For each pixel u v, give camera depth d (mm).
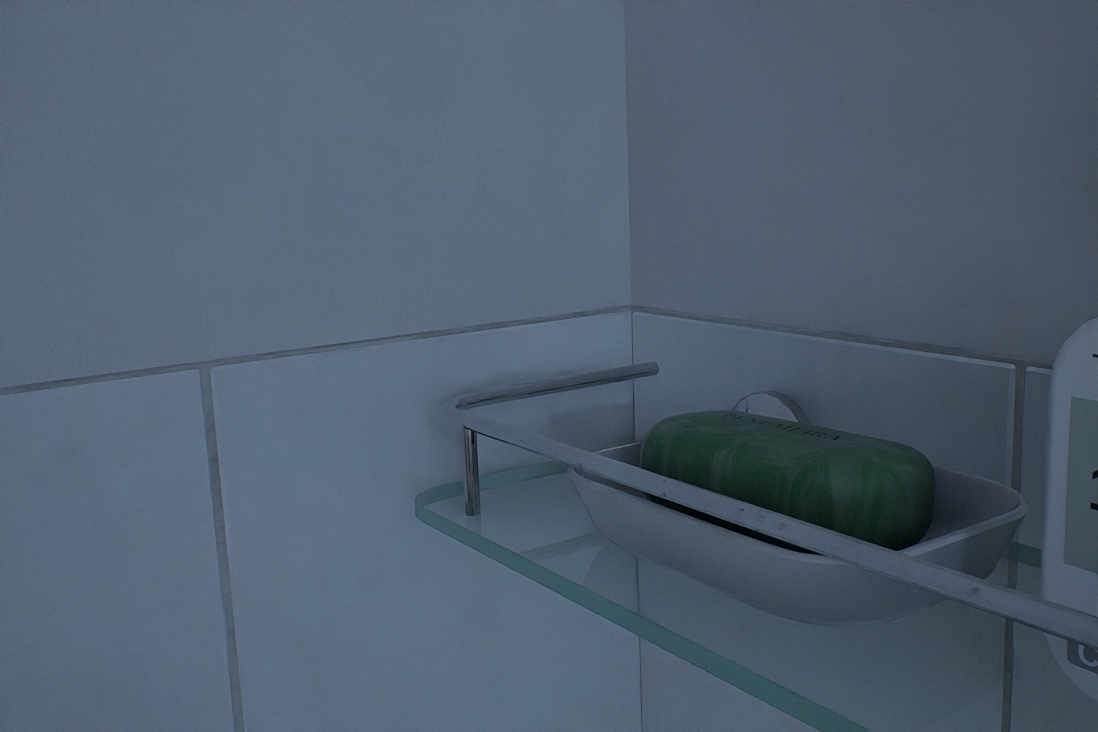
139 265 377
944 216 358
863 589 257
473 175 447
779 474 284
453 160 441
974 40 341
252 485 402
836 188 394
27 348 361
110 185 369
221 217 391
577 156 475
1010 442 341
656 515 296
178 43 375
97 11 359
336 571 426
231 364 393
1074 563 227
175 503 387
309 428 412
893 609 264
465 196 446
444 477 448
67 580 370
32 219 357
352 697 437
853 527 276
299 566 417
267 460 404
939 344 366
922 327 371
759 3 413
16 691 365
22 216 355
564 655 497
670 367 473
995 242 344
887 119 372
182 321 388
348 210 418
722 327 442
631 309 492
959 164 351
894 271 378
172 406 382
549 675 493
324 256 415
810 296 411
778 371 419
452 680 464
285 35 396
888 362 375
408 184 431
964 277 355
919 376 365
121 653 383
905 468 284
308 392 410
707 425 319
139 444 377
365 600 435
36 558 363
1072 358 222
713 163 445
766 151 420
